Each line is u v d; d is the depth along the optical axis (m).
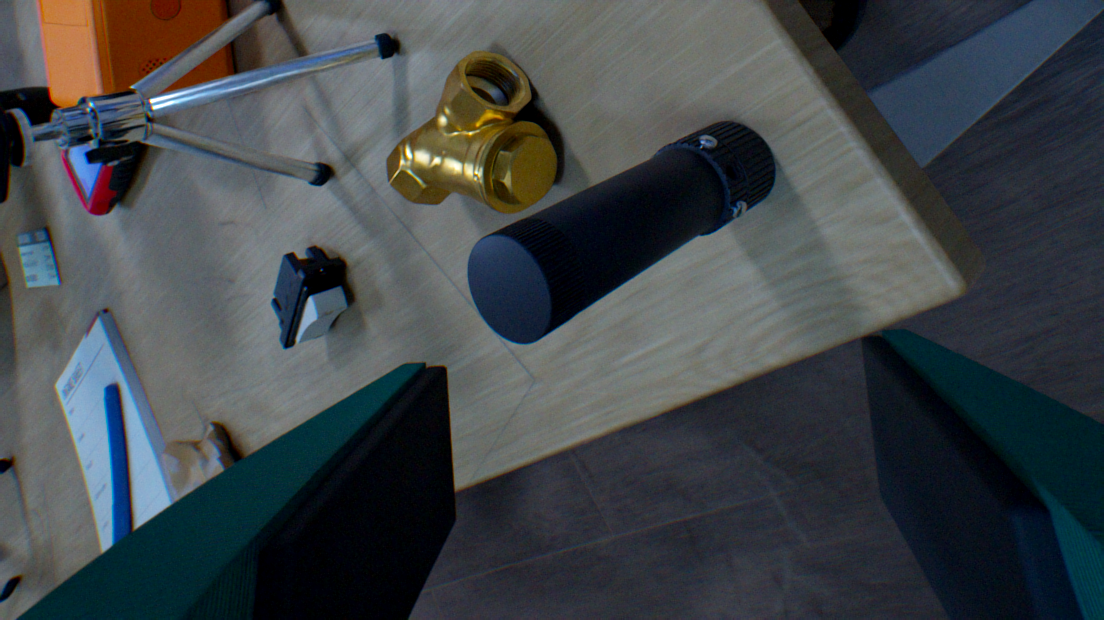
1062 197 0.899
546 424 0.362
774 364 0.286
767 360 0.287
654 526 1.338
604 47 0.315
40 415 0.808
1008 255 0.942
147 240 0.611
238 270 0.526
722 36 0.282
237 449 0.561
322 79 0.438
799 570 1.173
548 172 0.325
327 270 0.439
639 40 0.304
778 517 1.184
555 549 1.497
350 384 0.459
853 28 0.996
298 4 0.443
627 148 0.314
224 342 0.552
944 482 0.052
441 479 0.070
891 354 0.068
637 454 1.341
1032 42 0.544
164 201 0.583
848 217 0.261
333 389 0.472
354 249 0.439
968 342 0.983
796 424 1.146
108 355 0.670
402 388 0.069
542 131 0.333
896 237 0.252
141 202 0.609
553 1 0.328
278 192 0.481
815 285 0.272
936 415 0.054
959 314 0.985
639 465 1.341
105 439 0.691
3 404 0.870
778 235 0.278
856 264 0.262
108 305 0.678
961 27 0.943
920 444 0.057
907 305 0.253
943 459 0.052
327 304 0.431
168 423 0.629
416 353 0.416
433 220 0.394
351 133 0.427
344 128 0.431
